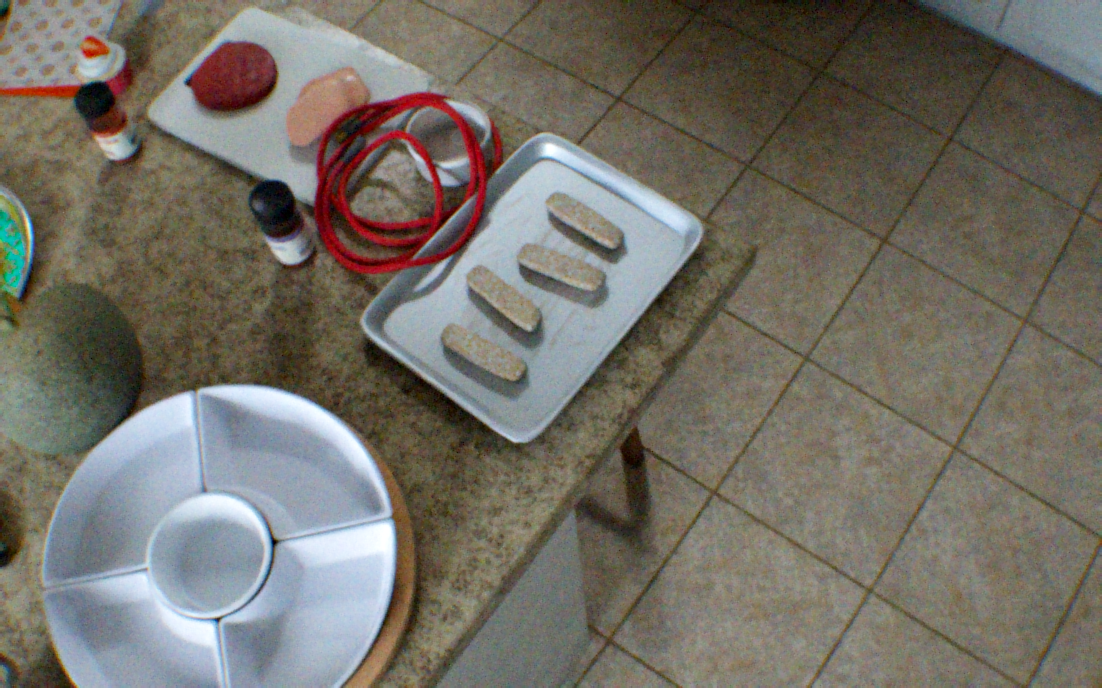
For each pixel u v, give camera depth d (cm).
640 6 246.0
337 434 96.5
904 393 198.5
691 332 104.3
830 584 183.2
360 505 95.5
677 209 108.4
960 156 222.2
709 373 202.7
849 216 216.7
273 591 89.7
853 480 191.5
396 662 91.5
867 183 220.1
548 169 113.5
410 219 112.0
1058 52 216.3
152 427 98.5
